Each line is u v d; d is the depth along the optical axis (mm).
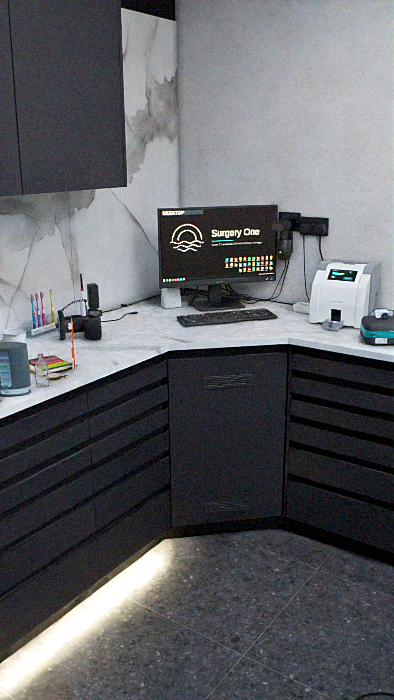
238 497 2838
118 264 3142
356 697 2032
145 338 2642
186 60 3220
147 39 3045
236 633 2325
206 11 3087
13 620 2123
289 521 2963
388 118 2713
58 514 2268
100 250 3023
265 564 2722
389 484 2549
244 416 2729
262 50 2969
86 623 2383
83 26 2262
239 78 3074
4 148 2079
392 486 2544
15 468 2026
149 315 3018
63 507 2237
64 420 2173
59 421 2154
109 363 2331
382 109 2718
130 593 2549
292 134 2987
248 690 2069
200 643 2279
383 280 2903
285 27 2877
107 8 2341
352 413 2572
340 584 2585
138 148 3122
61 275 2846
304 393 2679
